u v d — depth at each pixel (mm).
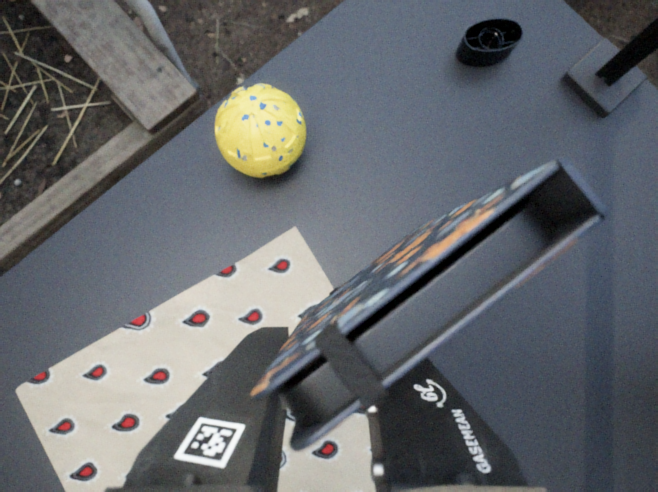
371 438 141
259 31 1256
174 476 105
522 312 408
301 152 388
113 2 623
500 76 444
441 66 443
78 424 379
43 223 595
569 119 439
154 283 400
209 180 417
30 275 398
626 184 431
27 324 391
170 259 404
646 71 1281
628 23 1300
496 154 431
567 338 406
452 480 99
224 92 1221
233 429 117
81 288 397
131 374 387
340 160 424
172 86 608
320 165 423
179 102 605
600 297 413
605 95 431
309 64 438
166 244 406
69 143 673
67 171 667
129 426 381
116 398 384
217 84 1227
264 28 1258
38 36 698
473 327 405
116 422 381
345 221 415
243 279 403
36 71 690
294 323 399
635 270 418
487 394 396
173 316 396
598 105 433
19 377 384
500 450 112
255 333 159
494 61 438
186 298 399
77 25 616
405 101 436
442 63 443
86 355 388
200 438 115
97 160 610
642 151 437
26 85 685
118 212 409
